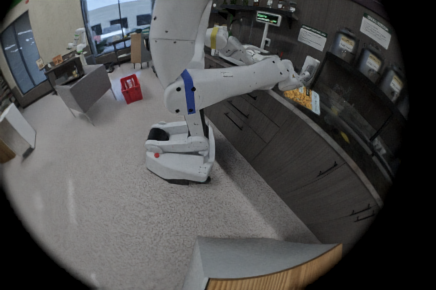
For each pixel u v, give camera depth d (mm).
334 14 356
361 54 240
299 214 527
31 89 1463
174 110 254
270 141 754
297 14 644
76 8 1473
